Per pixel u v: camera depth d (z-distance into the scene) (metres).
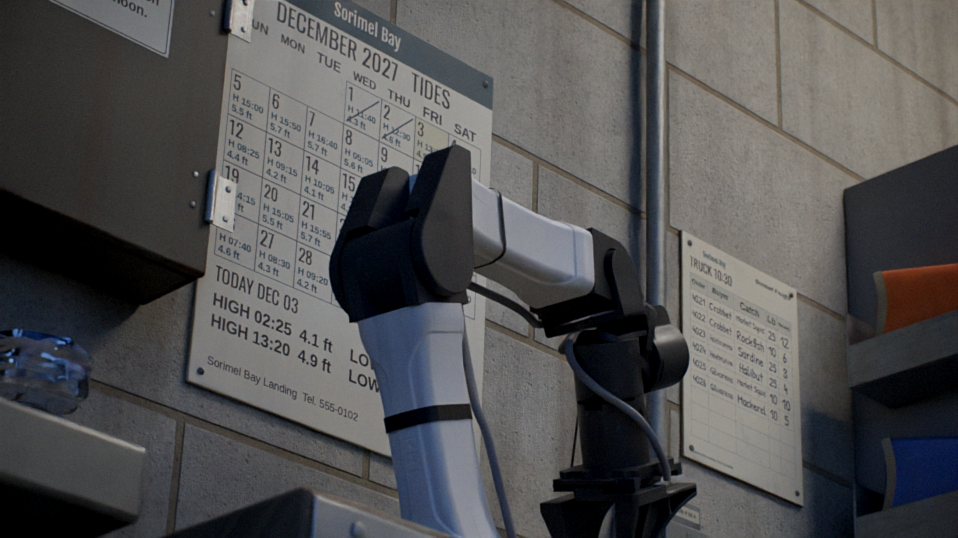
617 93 2.372
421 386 1.582
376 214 1.646
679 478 2.253
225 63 1.841
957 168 2.518
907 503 2.323
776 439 2.386
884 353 2.398
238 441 1.845
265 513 0.977
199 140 1.794
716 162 2.467
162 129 1.768
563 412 2.154
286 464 1.876
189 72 1.808
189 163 1.779
